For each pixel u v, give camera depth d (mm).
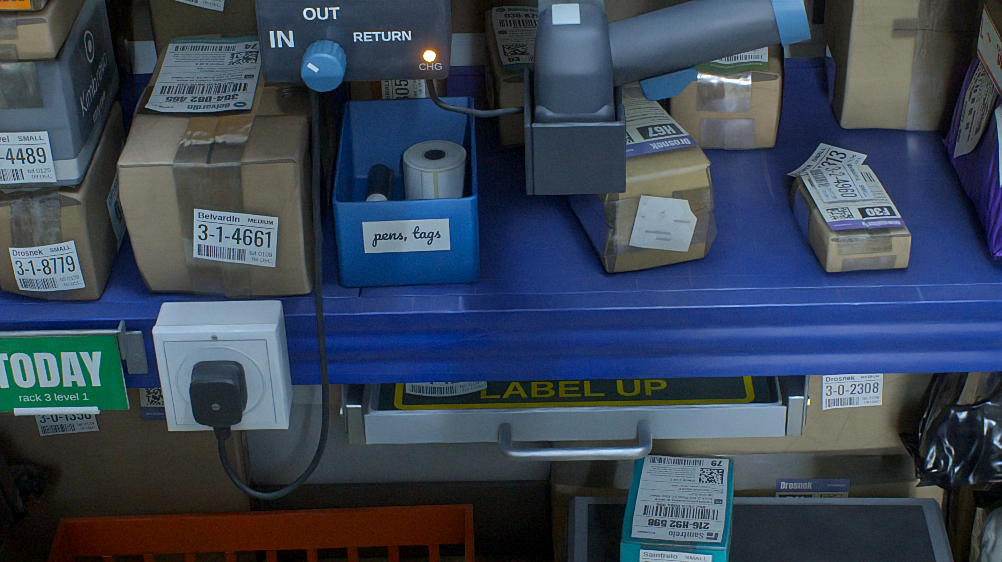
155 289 1250
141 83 1553
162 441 1785
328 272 1276
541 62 1019
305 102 1259
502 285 1254
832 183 1287
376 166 1364
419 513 1712
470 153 1378
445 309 1230
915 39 1387
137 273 1284
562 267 1272
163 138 1221
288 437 1876
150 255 1232
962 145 1333
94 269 1241
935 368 1249
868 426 1774
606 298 1236
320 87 1037
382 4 1031
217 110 1249
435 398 1308
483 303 1235
